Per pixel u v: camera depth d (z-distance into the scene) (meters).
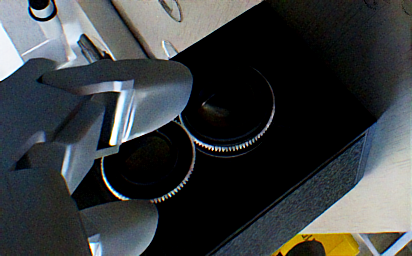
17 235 0.131
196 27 0.515
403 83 0.281
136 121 0.210
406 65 0.271
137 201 0.246
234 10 0.416
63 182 0.151
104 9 0.759
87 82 0.195
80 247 0.137
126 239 0.232
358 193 0.408
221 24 0.455
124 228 0.232
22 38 1.515
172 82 0.220
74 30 1.114
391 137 0.322
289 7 0.340
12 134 0.162
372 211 0.405
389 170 0.347
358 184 0.399
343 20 0.296
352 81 0.324
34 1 1.269
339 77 0.335
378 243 3.237
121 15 0.765
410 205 0.349
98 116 0.186
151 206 0.248
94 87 0.196
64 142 0.170
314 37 0.334
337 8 0.295
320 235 2.703
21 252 0.128
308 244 0.206
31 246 0.130
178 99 0.225
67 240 0.135
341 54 0.318
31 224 0.135
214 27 0.473
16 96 0.178
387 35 0.270
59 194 0.146
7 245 0.128
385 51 0.279
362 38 0.290
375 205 0.394
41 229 0.135
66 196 0.147
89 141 0.183
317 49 0.339
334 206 0.467
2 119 0.167
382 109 0.313
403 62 0.272
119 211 0.236
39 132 0.167
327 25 0.313
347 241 2.722
